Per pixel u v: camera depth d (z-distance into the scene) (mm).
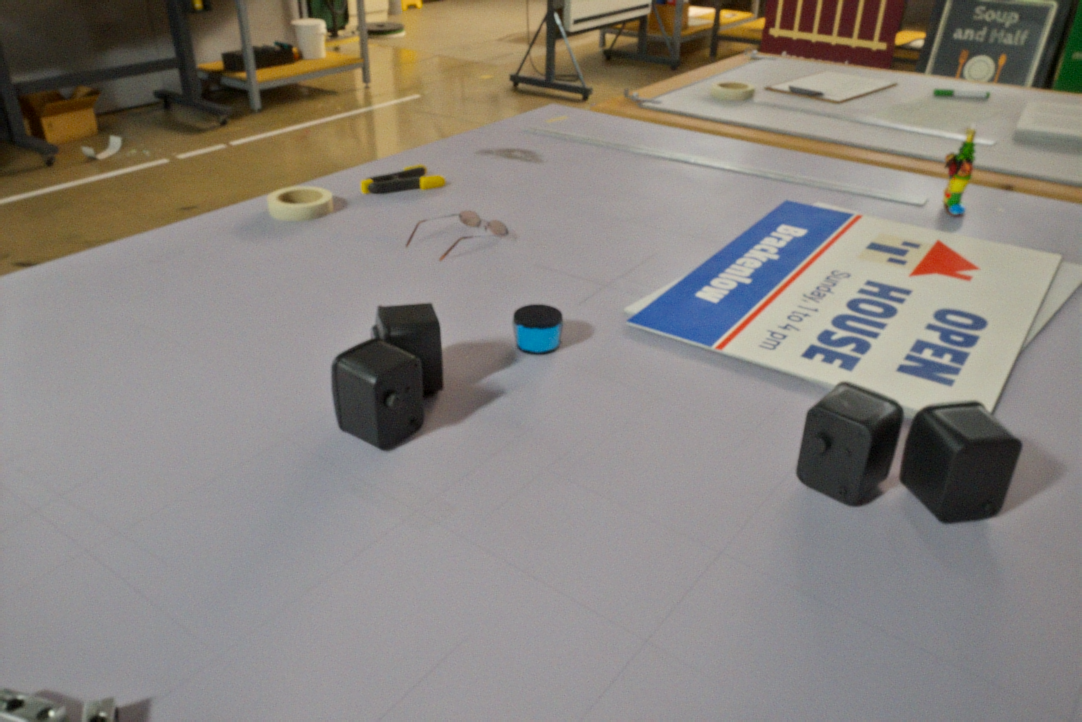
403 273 1395
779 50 5596
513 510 898
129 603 784
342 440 1000
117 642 746
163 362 1146
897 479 952
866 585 814
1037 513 907
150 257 1434
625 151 1975
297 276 1379
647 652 742
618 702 699
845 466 893
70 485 926
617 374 1134
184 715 685
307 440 999
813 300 1310
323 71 5955
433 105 5912
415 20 8750
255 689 706
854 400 901
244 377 1116
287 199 1646
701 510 902
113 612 775
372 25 8056
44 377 1110
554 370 1141
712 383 1118
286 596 792
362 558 835
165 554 838
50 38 5197
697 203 1689
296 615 773
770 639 757
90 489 920
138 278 1364
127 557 834
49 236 3856
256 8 6179
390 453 980
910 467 915
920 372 1133
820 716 691
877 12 5143
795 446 1002
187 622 765
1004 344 1200
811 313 1273
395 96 6107
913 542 866
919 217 1635
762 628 767
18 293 1313
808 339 1205
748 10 9529
